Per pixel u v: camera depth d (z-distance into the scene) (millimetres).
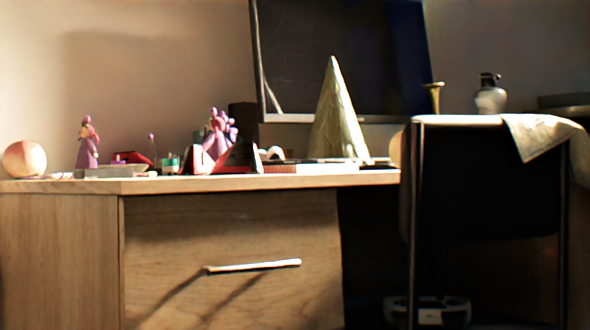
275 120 1901
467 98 2507
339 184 1427
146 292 1234
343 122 1796
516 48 2658
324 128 1802
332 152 1774
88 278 1316
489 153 1507
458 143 1472
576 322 1855
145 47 1997
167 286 1252
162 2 2042
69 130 1864
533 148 1543
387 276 2137
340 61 2039
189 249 1281
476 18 2590
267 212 1363
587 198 1855
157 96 1989
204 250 1294
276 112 1907
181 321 1253
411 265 1399
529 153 1535
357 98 2037
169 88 2009
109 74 1937
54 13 1897
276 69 1937
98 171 1452
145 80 1981
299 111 1940
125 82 1954
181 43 2048
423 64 2177
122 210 1242
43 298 1458
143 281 1234
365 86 2059
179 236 1277
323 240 1408
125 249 1229
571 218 1883
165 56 2019
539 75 2689
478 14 2598
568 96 2466
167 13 2044
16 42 1840
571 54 2789
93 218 1317
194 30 2073
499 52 2615
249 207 1348
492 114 1994
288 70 1954
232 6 2143
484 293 2063
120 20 1977
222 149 1655
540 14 2747
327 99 1821
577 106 2422
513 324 1588
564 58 2767
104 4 1963
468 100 2508
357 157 1775
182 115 2013
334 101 1814
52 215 1453
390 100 2088
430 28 2483
